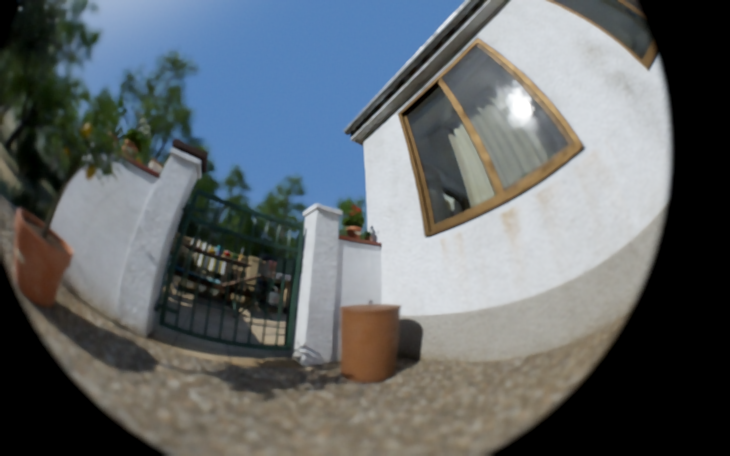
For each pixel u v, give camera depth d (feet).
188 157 3.507
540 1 1.955
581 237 0.944
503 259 2.135
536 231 1.787
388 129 7.026
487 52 3.818
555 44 1.814
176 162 3.339
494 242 2.449
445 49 5.014
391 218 5.193
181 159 3.440
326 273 3.811
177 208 2.933
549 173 1.891
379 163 6.758
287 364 2.228
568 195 1.418
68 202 1.304
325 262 3.961
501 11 3.304
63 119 0.852
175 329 1.815
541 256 1.508
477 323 1.837
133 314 1.303
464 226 3.183
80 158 1.263
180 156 3.411
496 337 1.357
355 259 4.419
